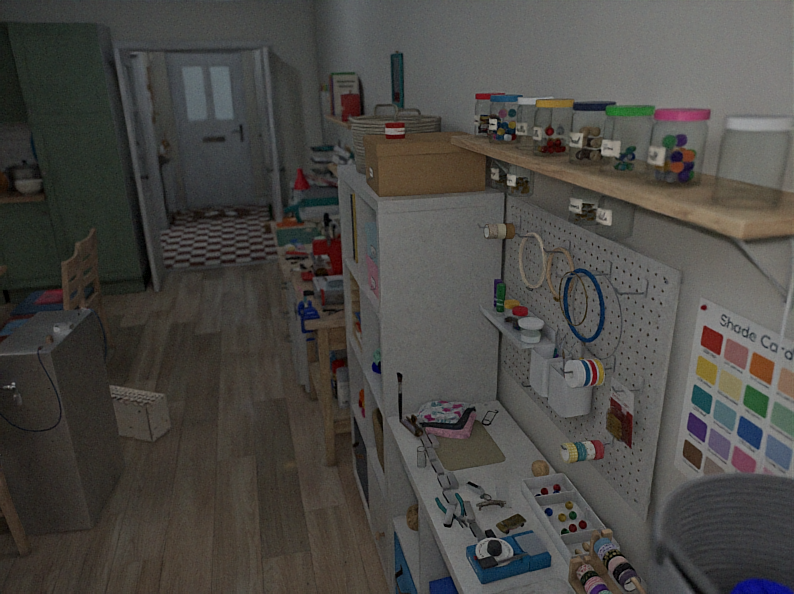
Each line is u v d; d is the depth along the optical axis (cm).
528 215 170.2
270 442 322.2
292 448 316.7
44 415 244.4
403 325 192.4
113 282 539.3
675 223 116.2
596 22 134.2
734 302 104.0
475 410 202.1
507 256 187.1
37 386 239.9
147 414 318.7
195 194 875.9
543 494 161.3
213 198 883.7
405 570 199.1
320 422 339.3
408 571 194.5
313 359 353.1
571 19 143.7
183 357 420.3
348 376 278.4
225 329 464.3
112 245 523.4
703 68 105.4
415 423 190.5
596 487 155.1
